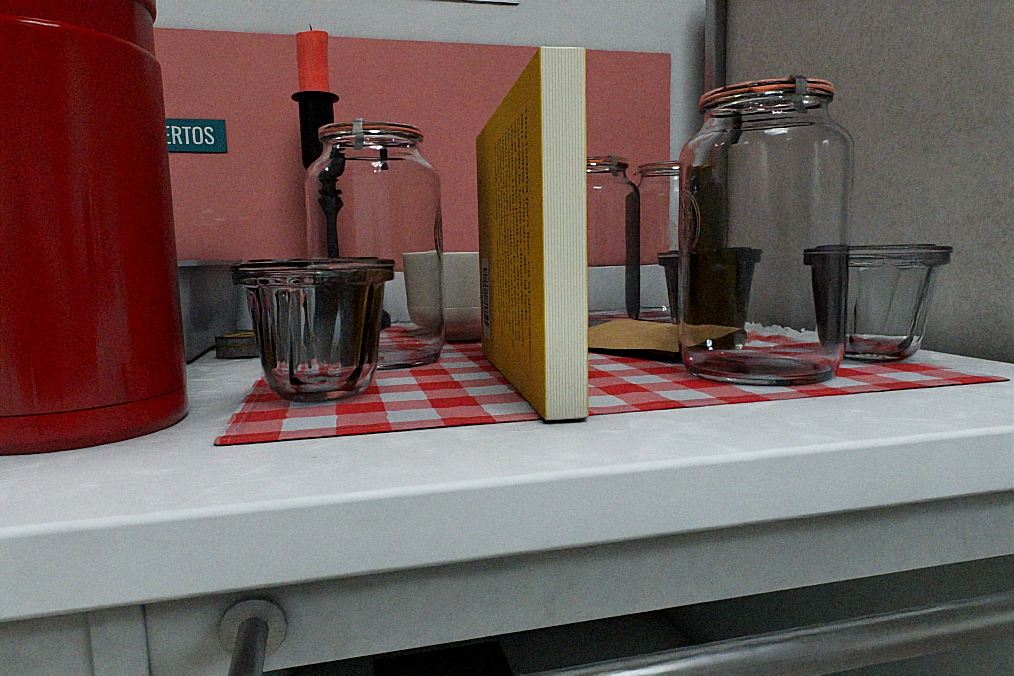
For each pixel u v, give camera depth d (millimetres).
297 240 779
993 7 473
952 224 514
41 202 271
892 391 363
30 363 275
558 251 300
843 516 306
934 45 521
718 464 256
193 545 214
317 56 678
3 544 201
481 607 269
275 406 357
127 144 293
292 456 269
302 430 304
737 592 297
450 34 798
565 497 242
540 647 824
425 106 795
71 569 206
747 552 296
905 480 278
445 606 265
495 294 443
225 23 741
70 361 281
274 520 219
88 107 278
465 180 817
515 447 274
